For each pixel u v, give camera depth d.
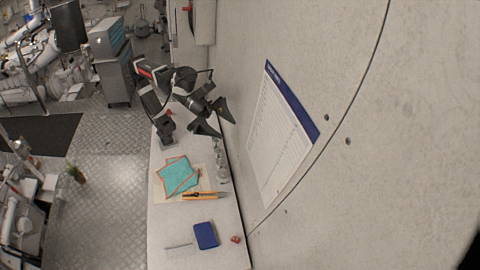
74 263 0.946
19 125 2.119
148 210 0.649
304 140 0.270
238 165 0.696
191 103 0.560
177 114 1.074
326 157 0.215
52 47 2.381
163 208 0.660
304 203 0.259
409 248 0.053
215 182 0.754
